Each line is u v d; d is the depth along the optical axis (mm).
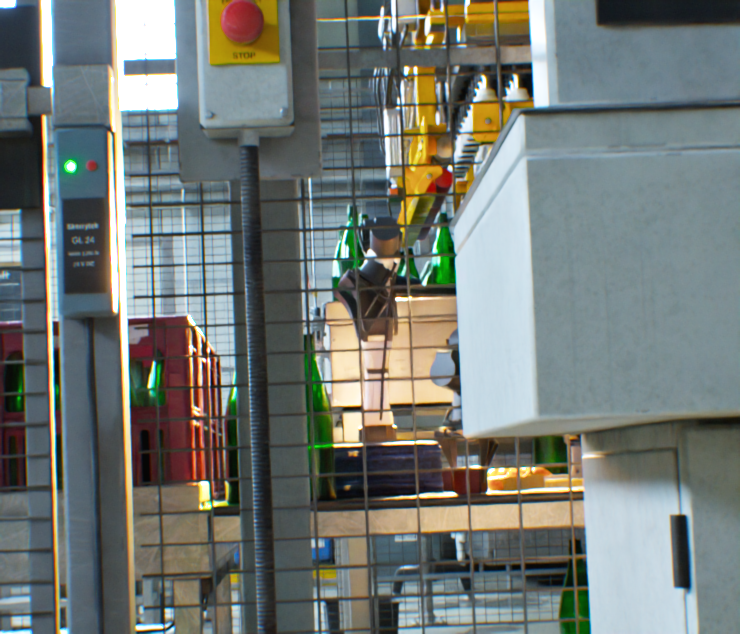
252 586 1768
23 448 3350
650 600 1348
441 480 3727
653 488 1319
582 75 1573
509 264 1232
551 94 1575
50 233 11961
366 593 4912
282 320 1791
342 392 4774
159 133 11701
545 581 10770
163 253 8821
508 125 1192
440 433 3303
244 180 1693
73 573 1693
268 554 1690
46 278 1734
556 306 1137
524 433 1533
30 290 1731
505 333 1274
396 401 4778
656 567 1319
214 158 1735
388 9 5870
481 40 5217
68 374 1708
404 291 4962
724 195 1147
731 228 1145
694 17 1577
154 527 3257
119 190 1750
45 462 1718
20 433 3356
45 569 1710
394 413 6270
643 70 1575
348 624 5982
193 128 1736
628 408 1133
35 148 1733
